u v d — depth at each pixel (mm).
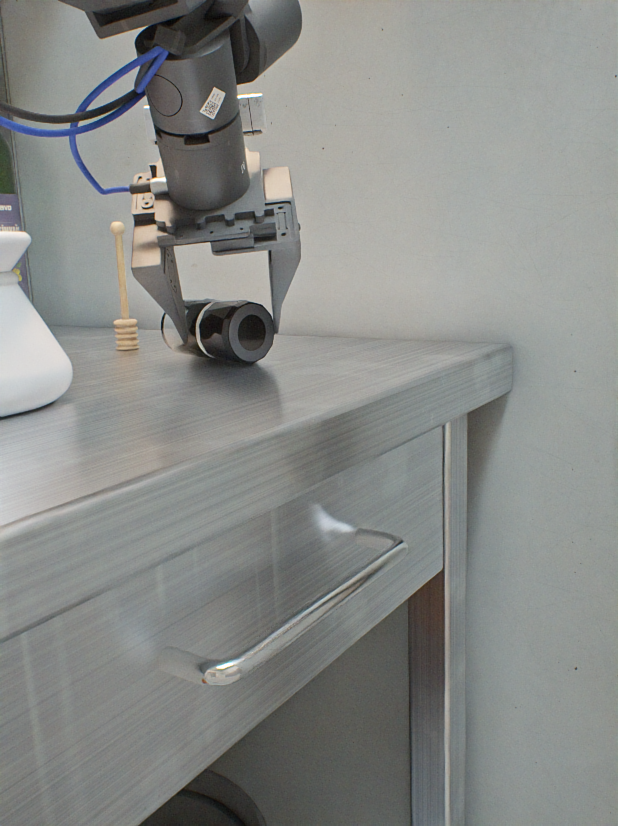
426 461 597
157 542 320
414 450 578
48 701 320
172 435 379
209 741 409
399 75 661
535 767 719
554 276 623
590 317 613
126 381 538
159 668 372
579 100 587
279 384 503
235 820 738
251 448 367
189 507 335
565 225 610
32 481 312
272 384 504
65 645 324
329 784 867
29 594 271
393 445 485
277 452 384
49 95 896
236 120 506
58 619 320
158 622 369
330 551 492
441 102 645
